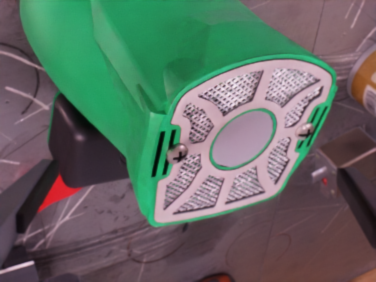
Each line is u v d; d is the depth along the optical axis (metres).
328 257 0.646
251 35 0.192
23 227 0.126
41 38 0.244
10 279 0.381
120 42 0.204
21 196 0.132
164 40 0.196
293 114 0.207
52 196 0.374
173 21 0.203
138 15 0.210
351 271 0.697
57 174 0.156
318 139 0.506
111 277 0.476
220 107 0.188
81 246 0.436
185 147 0.185
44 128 0.357
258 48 0.184
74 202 0.406
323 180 0.519
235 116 0.191
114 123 0.207
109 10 0.219
